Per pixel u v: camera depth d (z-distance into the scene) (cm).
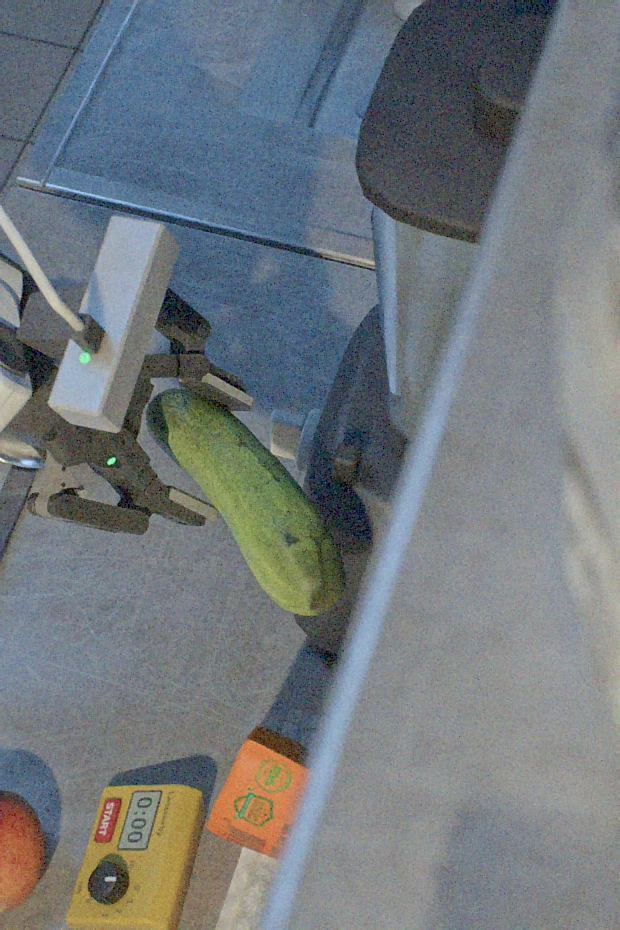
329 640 106.4
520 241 21.2
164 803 99.7
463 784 17.4
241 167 132.6
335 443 98.0
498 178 77.0
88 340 72.8
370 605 18.5
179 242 127.7
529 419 19.8
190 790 99.9
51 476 86.9
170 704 107.5
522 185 21.7
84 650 109.4
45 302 77.7
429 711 17.8
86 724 106.6
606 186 15.5
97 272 75.2
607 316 15.2
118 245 75.3
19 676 108.3
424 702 17.8
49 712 107.0
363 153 77.9
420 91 79.9
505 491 19.3
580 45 23.1
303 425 105.8
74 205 129.4
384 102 79.6
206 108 135.9
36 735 106.2
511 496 19.2
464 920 16.6
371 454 97.4
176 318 90.9
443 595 18.5
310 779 17.5
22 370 77.0
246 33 140.5
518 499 19.2
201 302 124.7
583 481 16.6
